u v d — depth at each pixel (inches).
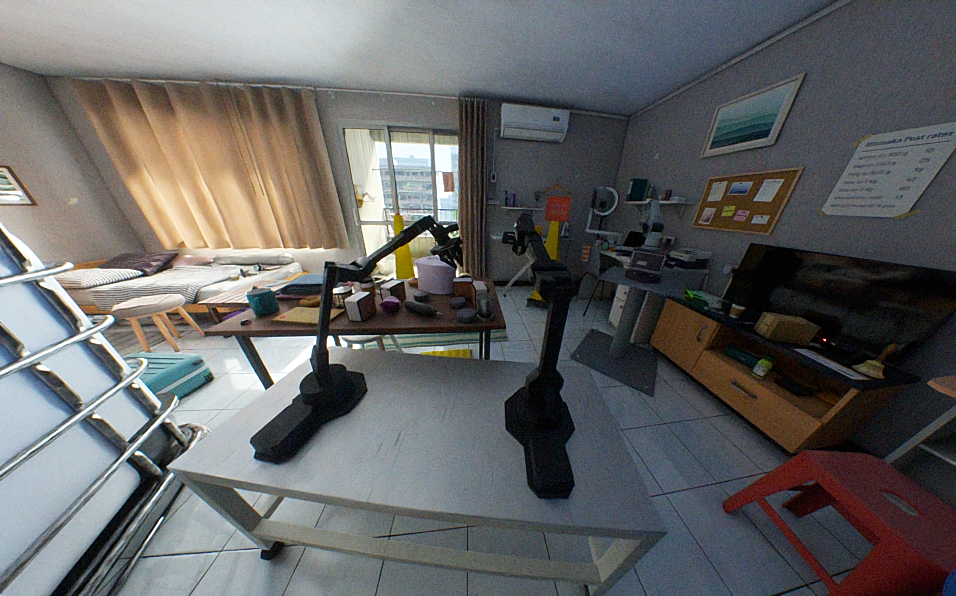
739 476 36.07
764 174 51.68
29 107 66.79
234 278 77.64
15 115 64.41
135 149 78.94
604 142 101.81
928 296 28.78
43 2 42.95
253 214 90.40
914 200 32.38
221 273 80.35
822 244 42.81
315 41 57.64
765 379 43.78
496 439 21.34
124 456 24.82
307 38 56.48
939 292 27.96
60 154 73.24
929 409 31.26
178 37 54.74
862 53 36.58
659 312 70.21
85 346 24.14
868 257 37.16
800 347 39.27
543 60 64.05
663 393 54.07
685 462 38.40
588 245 89.46
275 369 56.72
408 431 21.71
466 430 22.13
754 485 28.75
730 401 47.72
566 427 22.41
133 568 23.60
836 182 40.64
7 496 17.07
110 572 23.11
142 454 26.94
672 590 24.37
